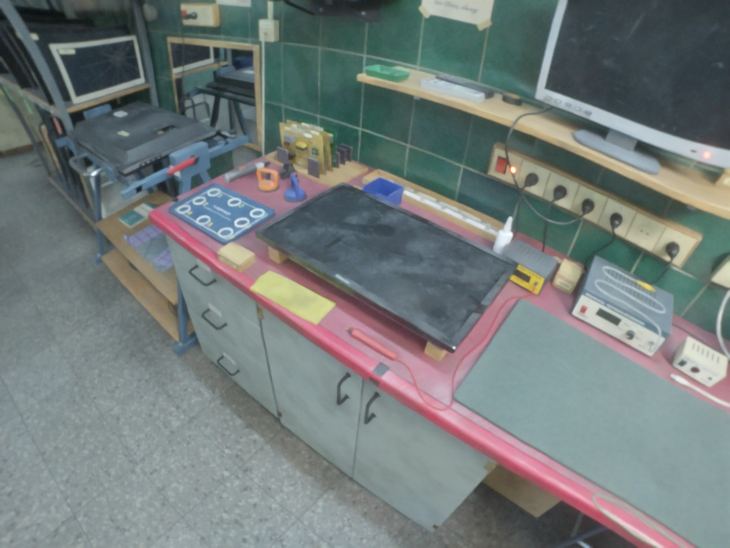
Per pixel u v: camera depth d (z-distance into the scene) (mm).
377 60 1177
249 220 1154
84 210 2489
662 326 797
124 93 1936
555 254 1130
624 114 725
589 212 942
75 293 1989
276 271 1007
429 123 1198
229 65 1588
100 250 2156
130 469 1327
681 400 747
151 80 2026
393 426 938
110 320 1870
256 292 950
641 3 615
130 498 1243
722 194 680
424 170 1309
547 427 707
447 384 791
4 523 1146
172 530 1182
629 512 582
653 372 816
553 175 999
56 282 2042
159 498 1262
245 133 1772
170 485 1307
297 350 1041
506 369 808
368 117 1329
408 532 1256
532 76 915
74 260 2195
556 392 767
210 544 1166
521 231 1196
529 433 698
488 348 847
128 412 1510
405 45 1088
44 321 1818
